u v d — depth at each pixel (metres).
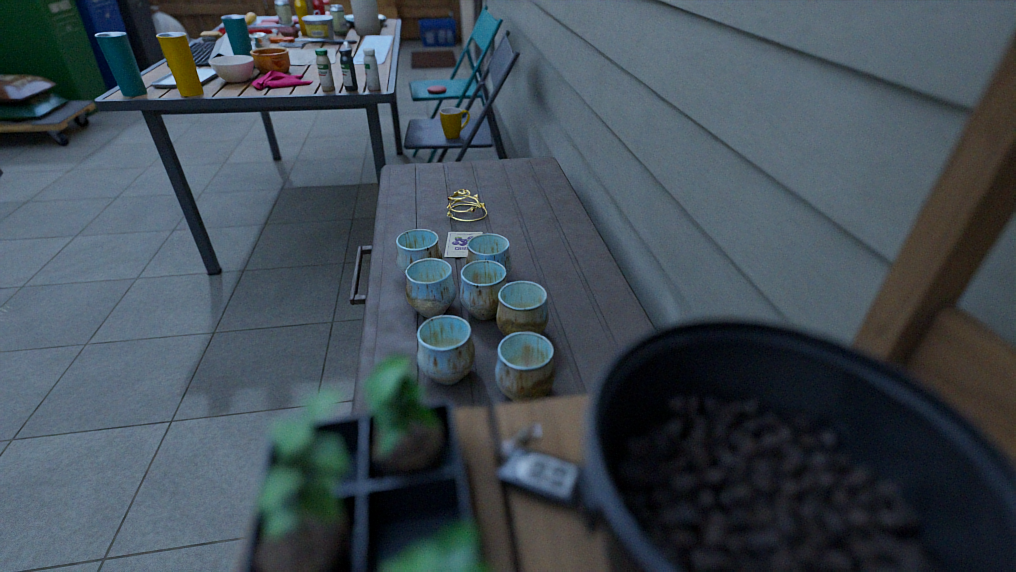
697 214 0.922
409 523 0.362
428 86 2.815
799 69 0.656
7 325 1.875
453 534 0.237
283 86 1.779
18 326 1.871
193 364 1.719
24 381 1.655
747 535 0.316
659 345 0.354
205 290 2.054
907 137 0.515
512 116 2.944
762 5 0.706
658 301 1.132
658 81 1.034
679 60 0.950
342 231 2.443
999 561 0.254
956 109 0.469
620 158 1.295
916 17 0.493
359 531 0.314
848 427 0.349
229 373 1.686
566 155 1.808
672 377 0.370
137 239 2.366
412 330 0.971
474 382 0.868
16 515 1.294
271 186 2.836
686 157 0.955
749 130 0.755
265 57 1.865
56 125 3.176
